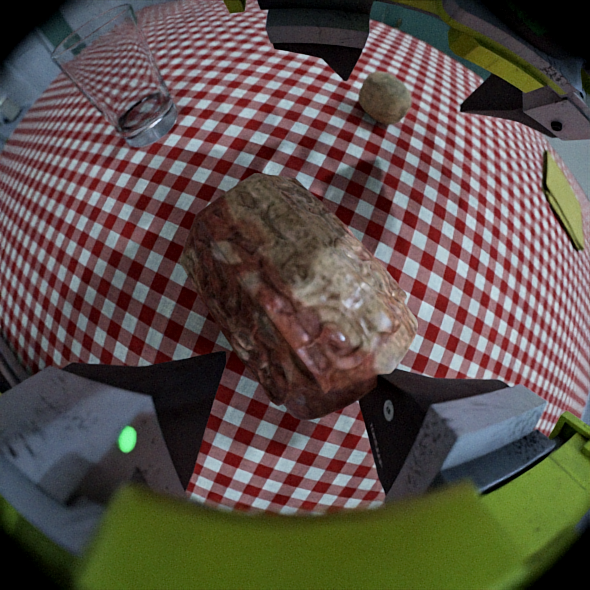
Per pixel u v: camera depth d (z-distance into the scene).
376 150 0.161
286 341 0.071
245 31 0.167
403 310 0.083
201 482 0.136
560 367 0.166
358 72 0.169
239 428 0.142
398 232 0.157
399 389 0.054
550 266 0.171
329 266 0.074
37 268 0.136
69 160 0.144
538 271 0.168
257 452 0.141
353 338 0.072
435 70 0.181
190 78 0.157
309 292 0.074
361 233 0.155
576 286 0.177
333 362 0.070
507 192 0.171
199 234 0.083
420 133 0.166
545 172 0.182
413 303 0.154
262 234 0.076
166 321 0.143
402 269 0.155
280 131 0.157
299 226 0.076
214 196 0.151
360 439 0.146
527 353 0.161
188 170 0.151
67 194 0.142
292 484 0.141
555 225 0.178
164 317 0.143
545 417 0.160
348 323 0.073
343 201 0.156
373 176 0.159
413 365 0.152
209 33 0.165
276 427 0.143
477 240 0.163
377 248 0.155
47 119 0.144
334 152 0.158
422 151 0.165
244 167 0.153
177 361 0.070
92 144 0.147
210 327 0.145
